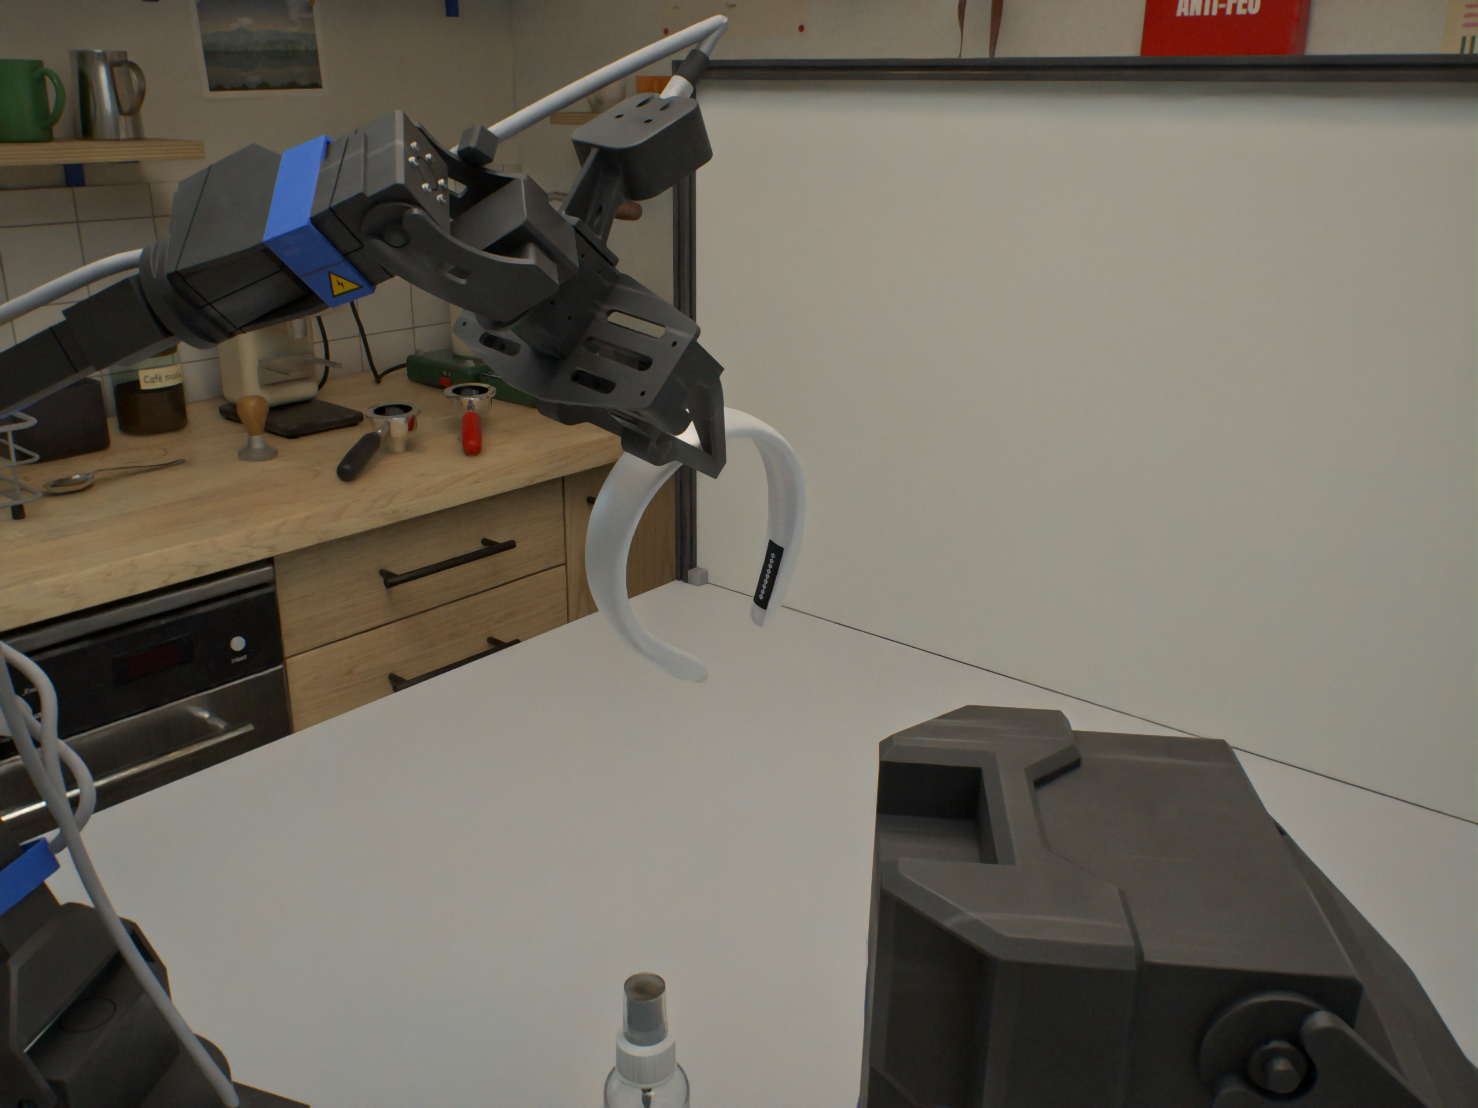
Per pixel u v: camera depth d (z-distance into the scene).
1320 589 1.144
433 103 2.205
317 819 1.103
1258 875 0.255
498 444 1.775
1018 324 1.267
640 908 0.987
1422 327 1.040
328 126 2.070
